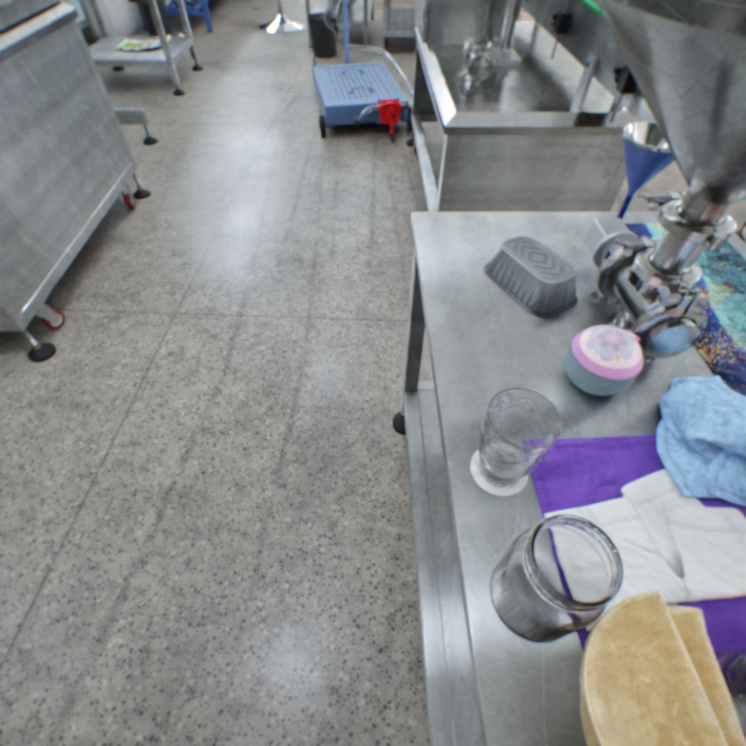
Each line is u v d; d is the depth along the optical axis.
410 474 1.077
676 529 0.459
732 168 0.408
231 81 3.466
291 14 4.899
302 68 3.687
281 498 1.241
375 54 3.958
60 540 1.157
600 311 0.686
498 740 0.353
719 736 0.247
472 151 1.552
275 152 2.652
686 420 0.507
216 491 1.252
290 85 3.416
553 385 0.590
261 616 1.048
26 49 1.501
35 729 0.909
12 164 1.436
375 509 1.224
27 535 1.164
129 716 0.924
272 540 1.165
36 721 0.917
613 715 0.265
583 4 1.500
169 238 2.059
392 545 1.161
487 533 0.462
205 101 3.186
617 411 0.564
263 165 2.541
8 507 1.213
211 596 1.075
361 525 1.194
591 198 1.703
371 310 1.747
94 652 0.996
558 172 1.619
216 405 1.445
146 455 1.323
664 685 0.268
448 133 1.489
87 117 1.829
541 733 0.356
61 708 0.931
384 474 1.293
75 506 1.217
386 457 1.329
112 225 2.127
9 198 1.421
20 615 1.043
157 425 1.392
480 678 0.380
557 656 0.391
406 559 1.138
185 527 1.184
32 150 1.523
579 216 0.865
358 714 0.930
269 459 1.320
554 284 0.649
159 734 0.905
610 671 0.281
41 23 1.566
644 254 0.585
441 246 0.793
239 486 1.263
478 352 0.628
